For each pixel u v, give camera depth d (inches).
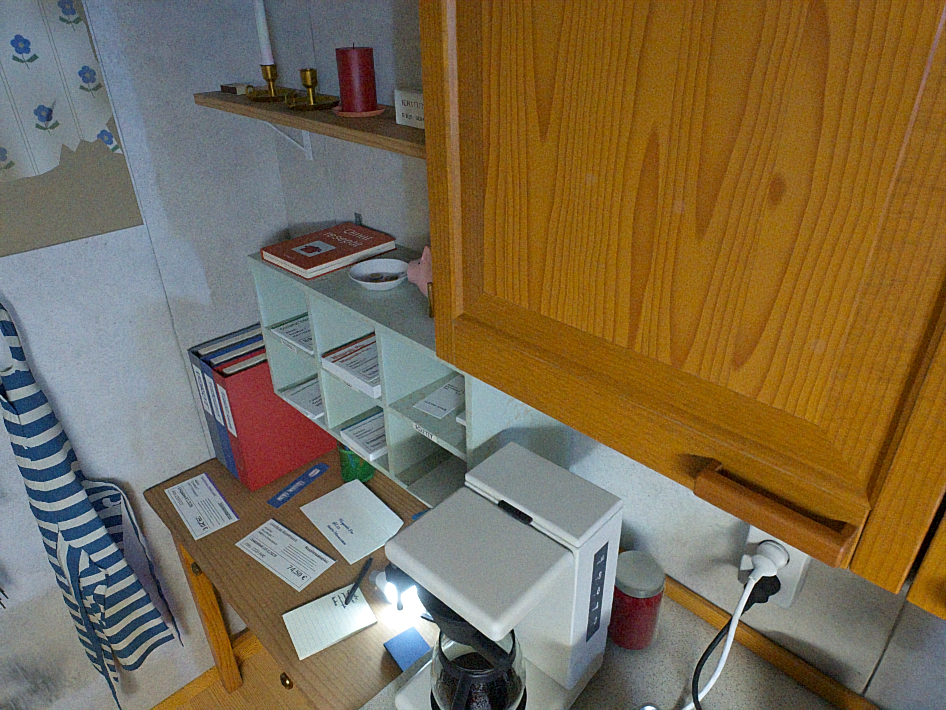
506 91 21.63
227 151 55.75
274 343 52.75
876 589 32.40
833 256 16.19
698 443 21.20
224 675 72.74
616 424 23.52
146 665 68.55
